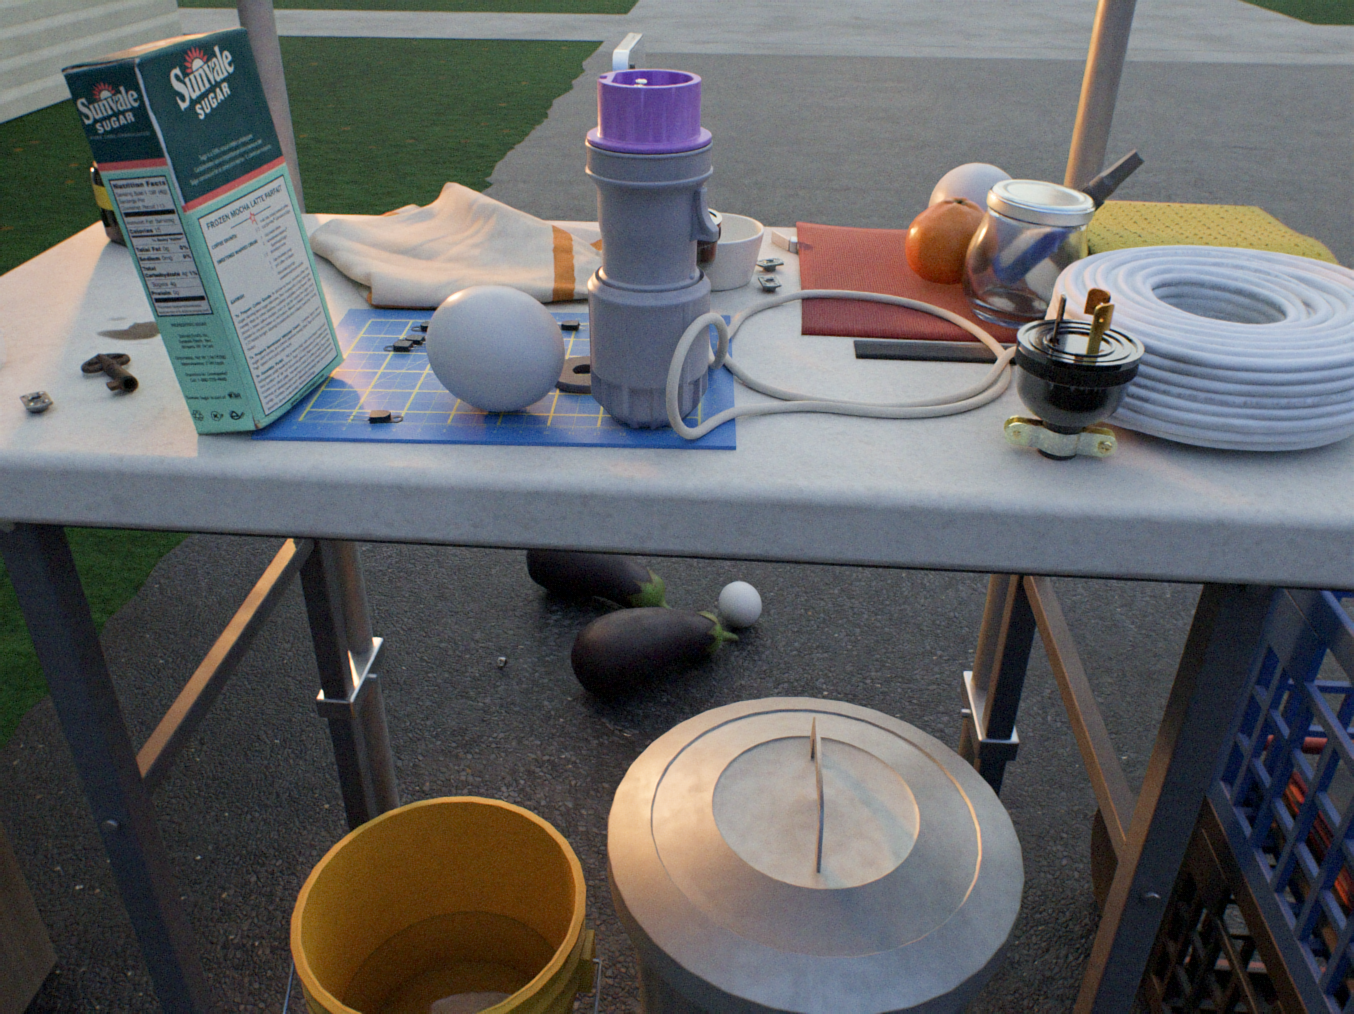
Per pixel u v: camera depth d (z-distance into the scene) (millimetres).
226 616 1668
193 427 564
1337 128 4608
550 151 4211
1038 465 533
